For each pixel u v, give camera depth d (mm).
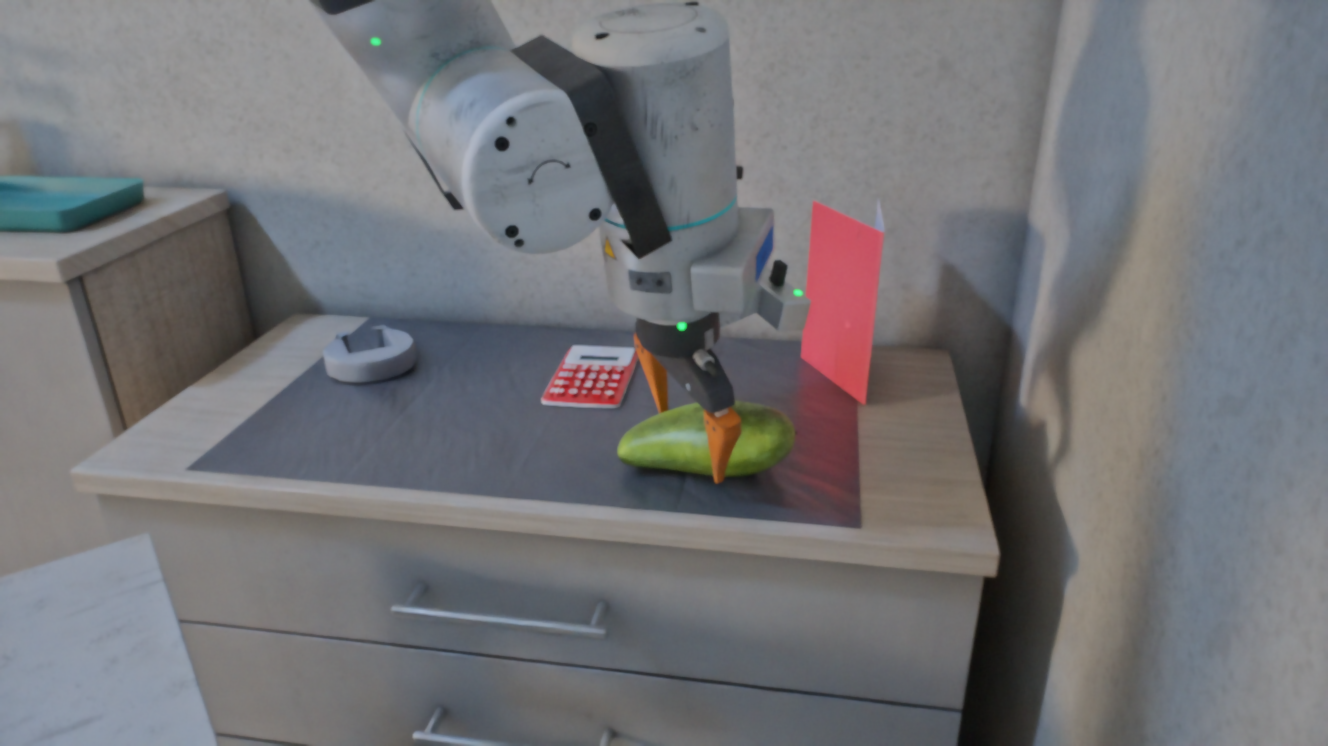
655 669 802
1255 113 455
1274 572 409
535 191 549
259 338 1064
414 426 867
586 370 953
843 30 903
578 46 564
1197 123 526
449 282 1094
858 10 893
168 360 1009
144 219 967
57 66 1063
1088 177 737
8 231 933
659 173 582
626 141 558
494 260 1072
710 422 686
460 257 1077
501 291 1087
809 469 788
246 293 1149
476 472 791
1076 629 693
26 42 1057
